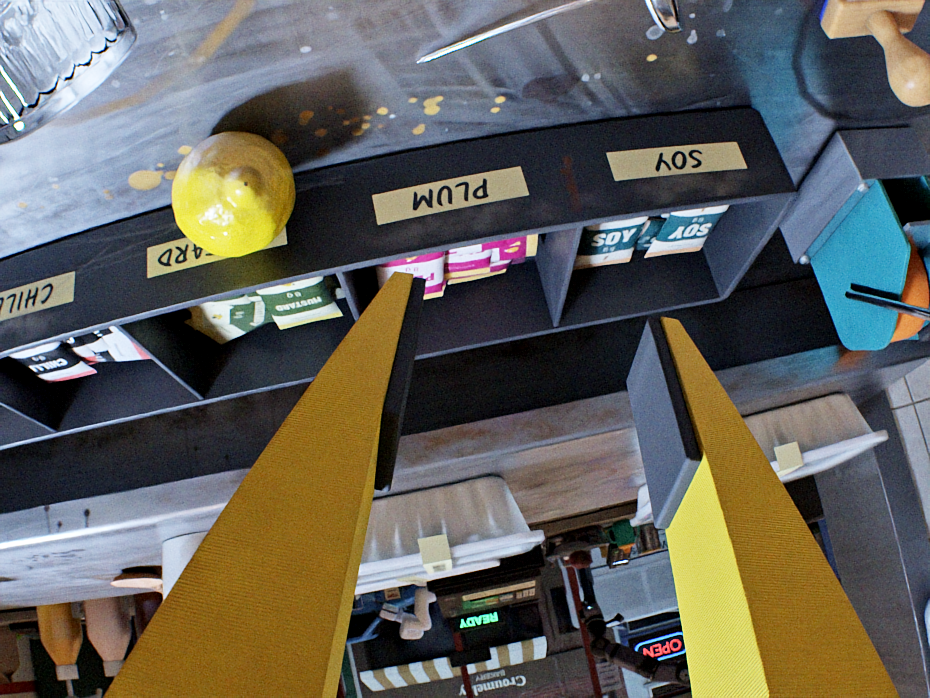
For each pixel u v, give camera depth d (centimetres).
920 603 64.3
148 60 28.3
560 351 71.2
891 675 69.0
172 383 52.2
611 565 271.7
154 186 37.1
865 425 57.2
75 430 51.1
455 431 52.7
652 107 40.8
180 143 34.5
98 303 37.3
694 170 39.8
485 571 239.7
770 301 73.1
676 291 54.6
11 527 49.9
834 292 53.9
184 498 51.0
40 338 36.6
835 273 53.1
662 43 35.2
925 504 67.7
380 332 9.1
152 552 62.9
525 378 70.3
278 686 5.0
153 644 5.0
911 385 71.9
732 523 7.4
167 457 67.7
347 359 8.5
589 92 38.4
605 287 54.6
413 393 69.8
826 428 57.3
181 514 50.8
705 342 71.6
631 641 476.0
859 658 6.0
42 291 37.5
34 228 37.0
